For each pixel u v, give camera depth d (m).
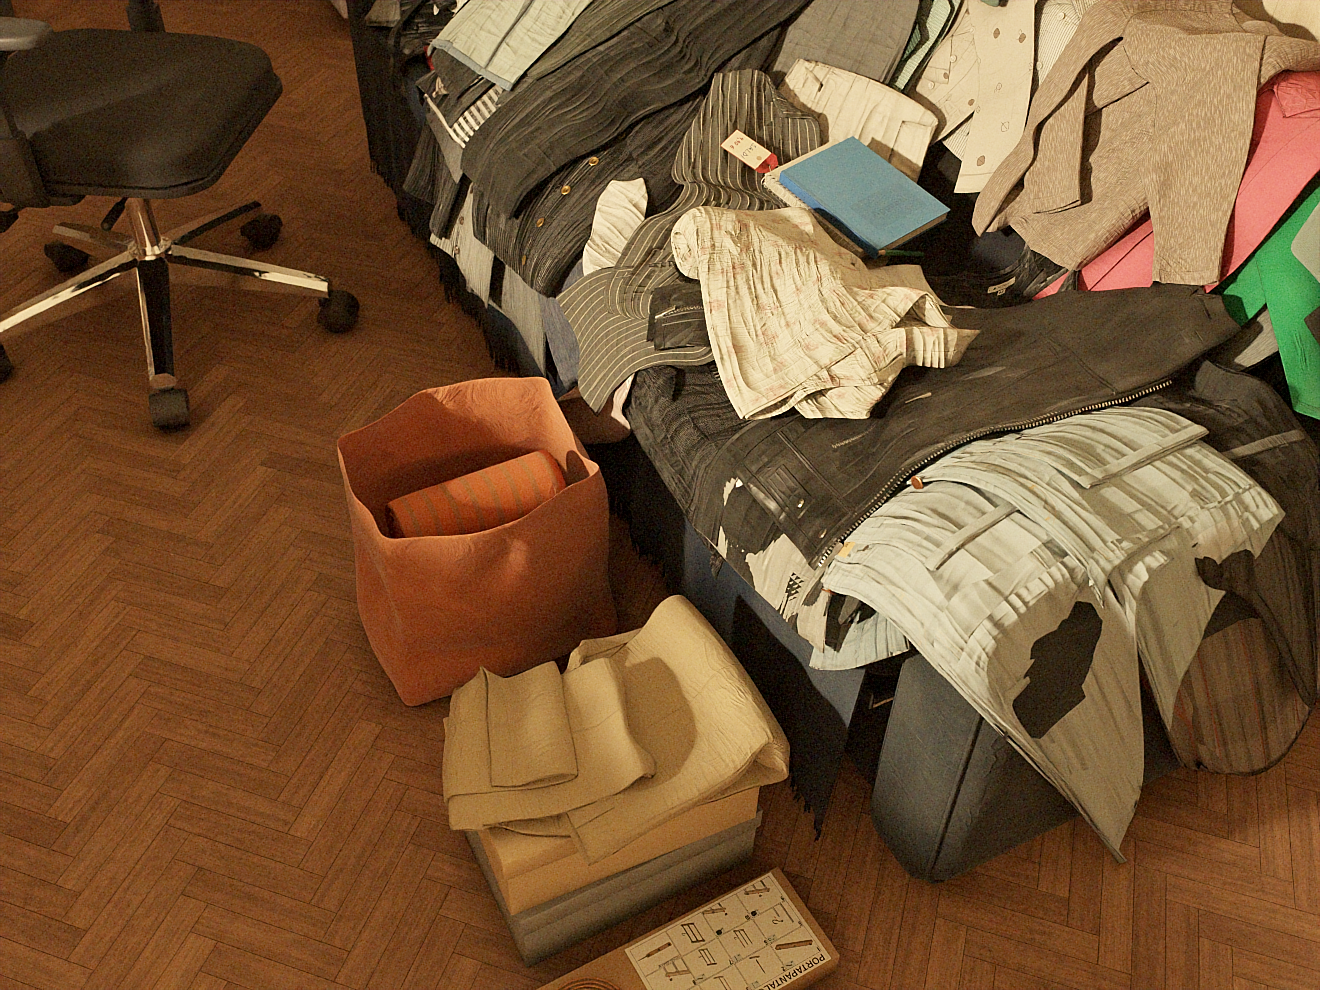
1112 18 1.585
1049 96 1.640
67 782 1.653
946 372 1.477
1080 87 1.617
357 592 1.785
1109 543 1.133
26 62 2.157
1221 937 1.520
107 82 2.101
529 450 1.875
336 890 1.542
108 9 3.723
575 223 1.868
